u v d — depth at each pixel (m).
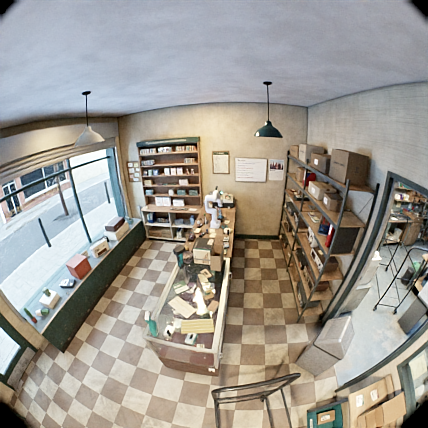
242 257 3.443
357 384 0.659
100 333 1.775
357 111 1.296
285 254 3.216
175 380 1.339
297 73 1.171
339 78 1.014
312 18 0.375
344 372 1.075
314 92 1.674
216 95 2.375
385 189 1.031
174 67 1.148
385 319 1.489
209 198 2.525
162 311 2.294
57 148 1.871
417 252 2.491
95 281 2.319
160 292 2.640
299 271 2.291
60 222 4.924
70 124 2.087
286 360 1.493
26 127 1.266
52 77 0.635
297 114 2.818
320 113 2.241
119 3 0.273
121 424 0.641
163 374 1.397
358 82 0.938
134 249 3.573
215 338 1.121
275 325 2.004
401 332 1.113
